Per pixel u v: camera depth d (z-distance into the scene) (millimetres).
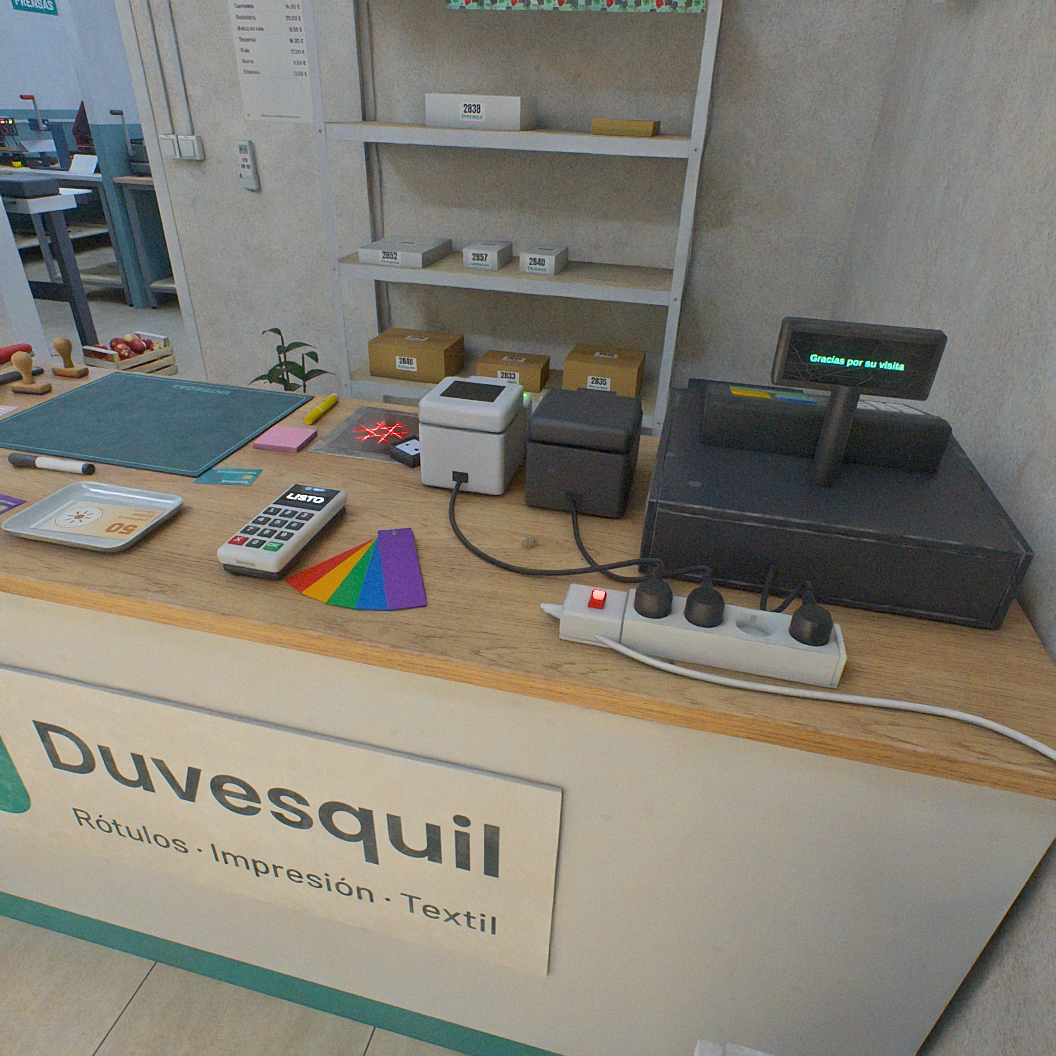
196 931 1245
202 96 2658
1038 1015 738
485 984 1101
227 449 1148
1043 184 1016
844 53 2152
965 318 1234
